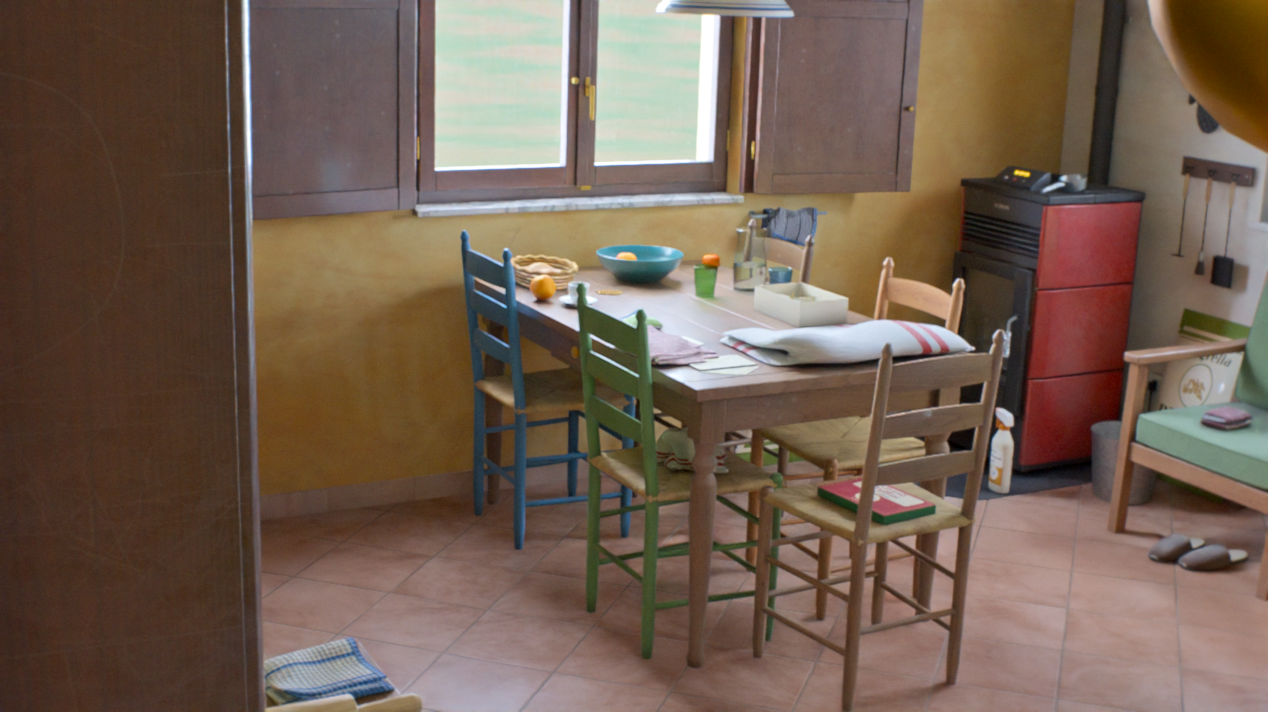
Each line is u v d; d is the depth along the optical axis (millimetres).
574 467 5182
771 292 4520
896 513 3746
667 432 4113
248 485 753
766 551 3969
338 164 4663
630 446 4804
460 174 5007
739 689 3866
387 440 5068
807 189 5460
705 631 4203
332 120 4621
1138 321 5823
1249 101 198
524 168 5105
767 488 3933
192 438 729
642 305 4625
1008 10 5831
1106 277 5526
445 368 5105
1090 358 5580
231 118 709
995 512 5217
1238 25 191
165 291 707
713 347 4137
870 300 5842
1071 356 5534
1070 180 5483
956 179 5899
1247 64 194
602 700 3785
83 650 727
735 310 4599
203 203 706
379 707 1914
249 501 755
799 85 5364
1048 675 3992
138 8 673
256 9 4411
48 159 671
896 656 4082
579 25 5078
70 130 672
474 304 4784
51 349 690
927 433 3629
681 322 4419
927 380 3575
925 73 5721
